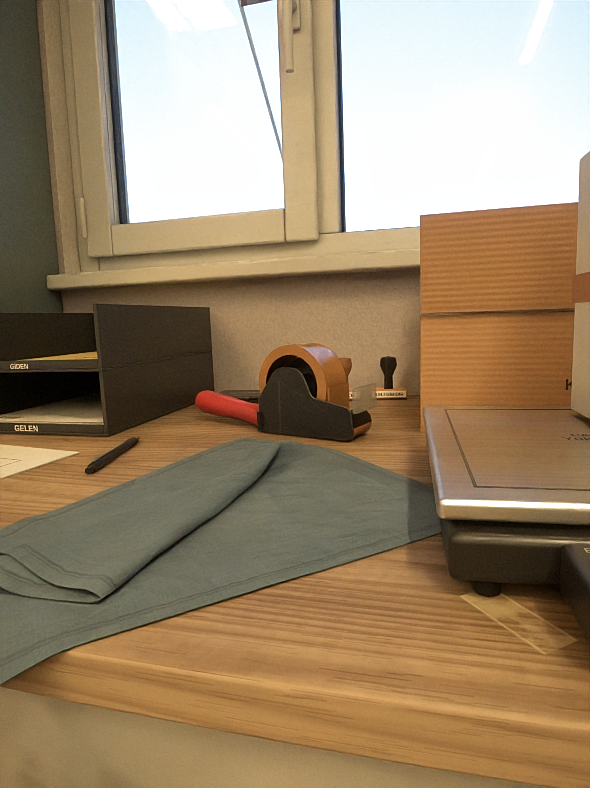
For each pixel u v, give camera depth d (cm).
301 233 93.3
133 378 69.8
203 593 25.9
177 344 82.2
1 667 21.4
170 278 93.9
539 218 51.7
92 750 23.8
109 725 23.3
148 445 59.1
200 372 90.6
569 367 55.0
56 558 28.7
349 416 56.0
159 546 29.7
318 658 20.8
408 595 25.3
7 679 20.8
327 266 86.3
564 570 22.4
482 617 23.1
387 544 30.8
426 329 58.7
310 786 21.0
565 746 16.9
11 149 91.6
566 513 24.0
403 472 45.4
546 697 18.0
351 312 90.9
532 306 54.6
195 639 22.3
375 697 18.5
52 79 100.1
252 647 21.6
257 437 61.3
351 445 55.8
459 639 21.6
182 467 48.9
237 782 21.9
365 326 90.6
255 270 89.5
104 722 23.4
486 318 56.7
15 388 80.8
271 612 24.2
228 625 23.3
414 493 39.6
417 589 25.8
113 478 46.7
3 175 89.9
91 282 98.2
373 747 18.7
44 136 99.6
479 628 22.3
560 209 50.9
